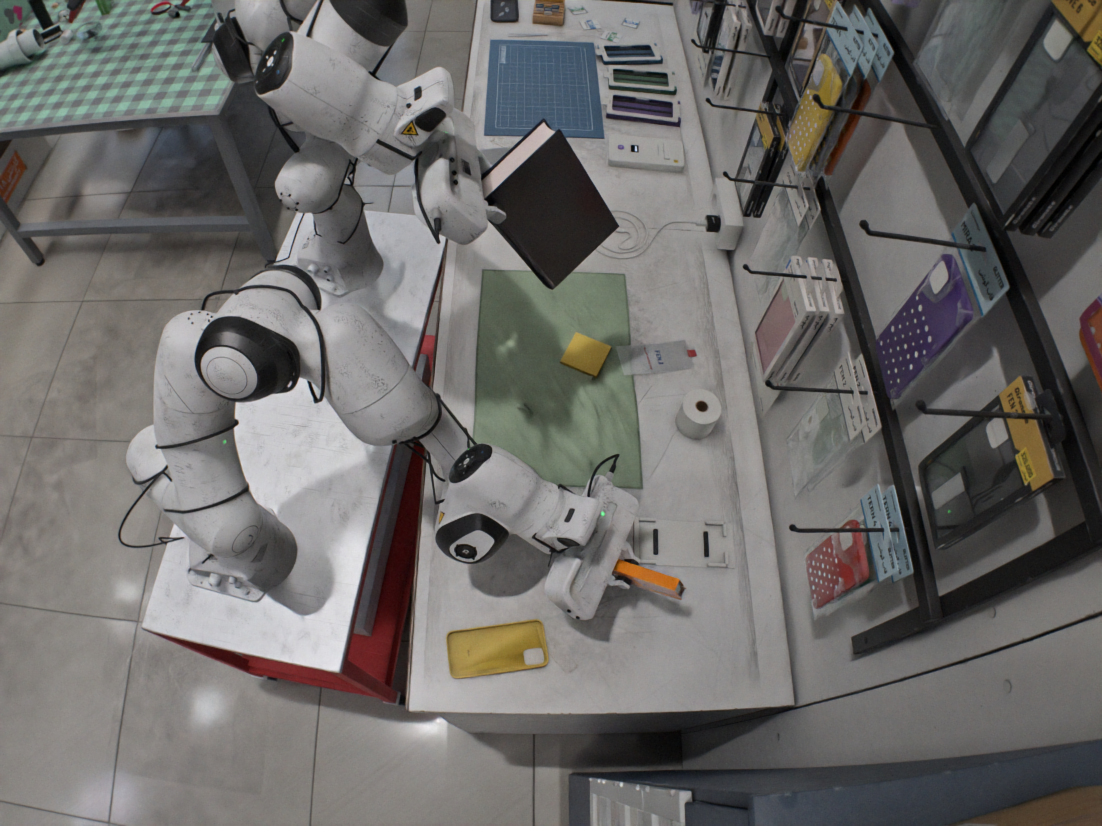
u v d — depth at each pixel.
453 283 1.411
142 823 1.573
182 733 1.710
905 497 0.712
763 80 1.262
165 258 2.525
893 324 0.720
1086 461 0.446
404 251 1.633
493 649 1.059
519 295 1.400
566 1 1.989
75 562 1.921
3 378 2.224
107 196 2.690
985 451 0.552
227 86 1.942
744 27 1.199
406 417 0.825
